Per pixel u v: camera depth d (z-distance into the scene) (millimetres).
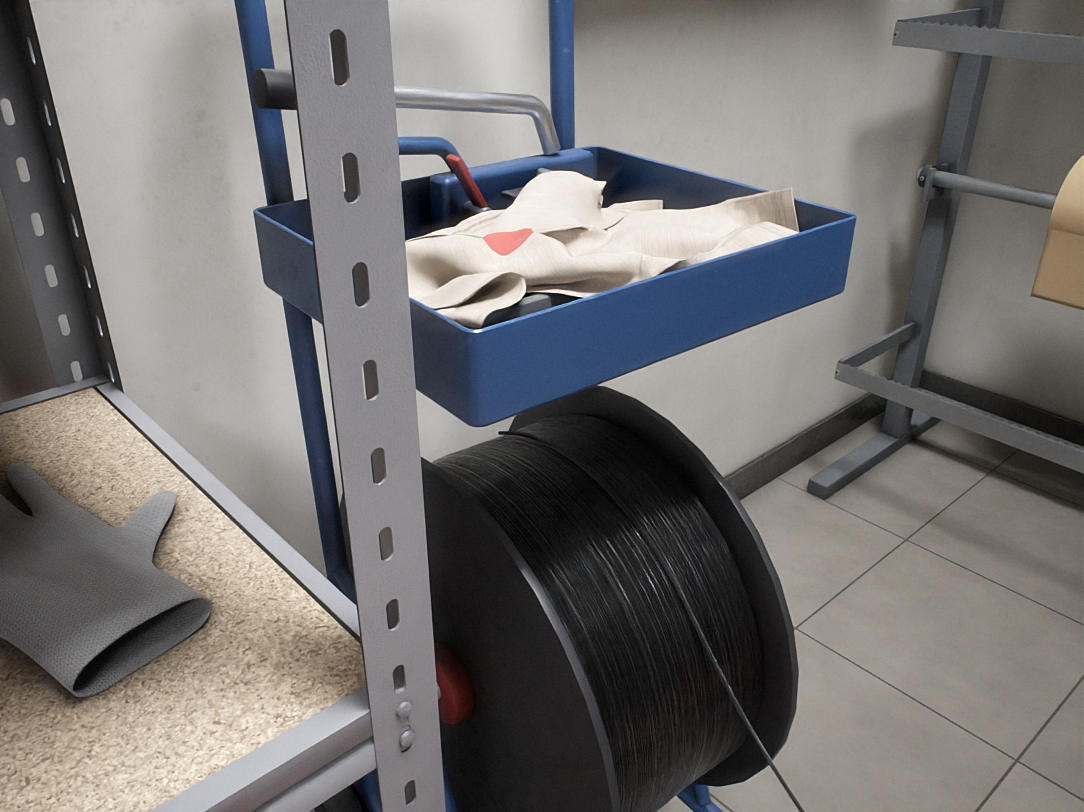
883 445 1799
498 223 684
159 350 836
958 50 1263
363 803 1008
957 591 1460
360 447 371
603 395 844
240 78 798
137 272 798
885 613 1414
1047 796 1123
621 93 1116
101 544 523
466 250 617
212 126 796
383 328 358
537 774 727
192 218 813
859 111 1496
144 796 393
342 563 843
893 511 1654
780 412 1681
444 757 880
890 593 1456
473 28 940
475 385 494
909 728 1216
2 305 734
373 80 317
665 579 721
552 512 723
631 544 724
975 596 1449
